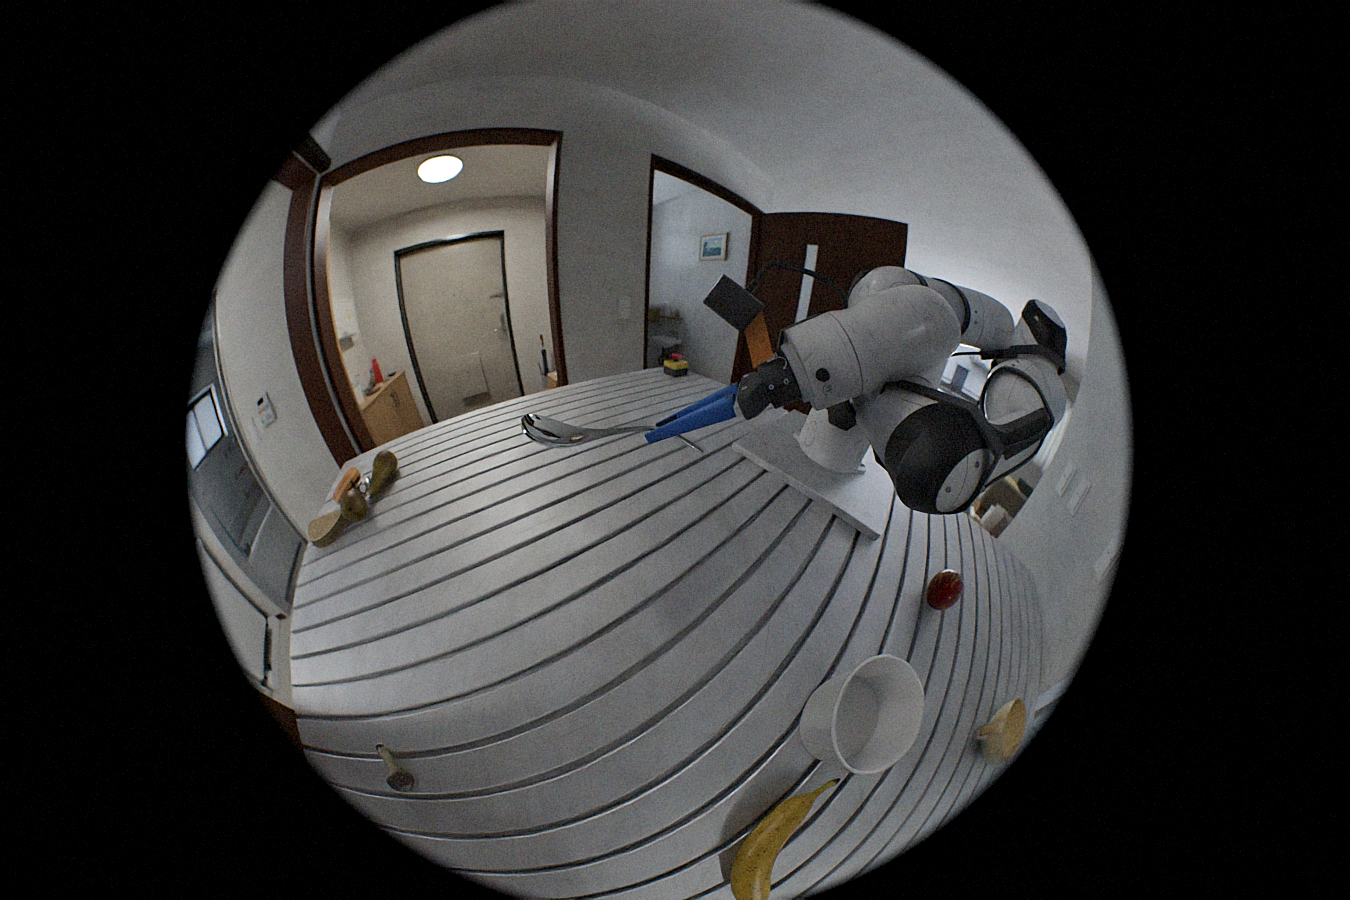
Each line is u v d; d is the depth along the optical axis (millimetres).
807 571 260
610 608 224
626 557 280
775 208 1603
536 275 1917
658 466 434
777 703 136
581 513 334
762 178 1036
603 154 574
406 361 1472
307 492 346
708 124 588
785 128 473
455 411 2127
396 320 1233
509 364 2316
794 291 1345
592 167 597
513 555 263
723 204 1437
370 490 268
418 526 266
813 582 246
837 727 94
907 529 296
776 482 408
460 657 144
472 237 1361
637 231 900
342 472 314
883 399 169
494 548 266
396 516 268
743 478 415
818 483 380
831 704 96
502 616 196
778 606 229
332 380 369
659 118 521
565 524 319
